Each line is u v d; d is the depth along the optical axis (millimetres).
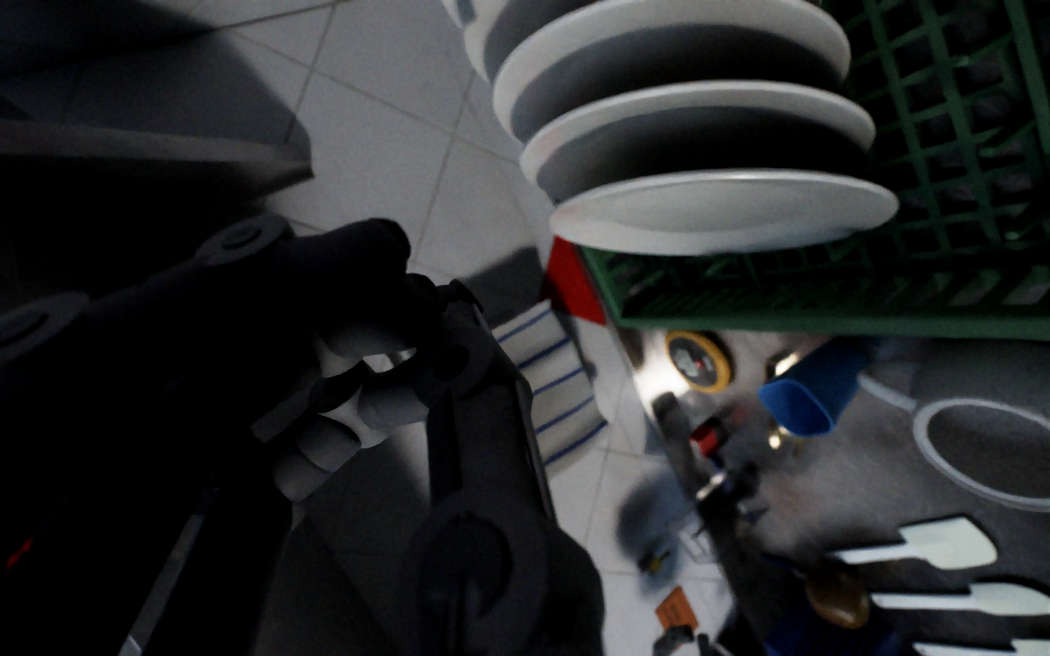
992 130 296
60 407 56
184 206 485
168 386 78
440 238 645
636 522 780
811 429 448
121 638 61
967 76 304
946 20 289
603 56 320
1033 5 267
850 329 352
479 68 397
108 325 61
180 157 383
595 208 377
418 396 81
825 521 628
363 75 604
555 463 625
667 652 595
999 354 329
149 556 65
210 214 527
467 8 390
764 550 794
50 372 57
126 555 63
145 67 507
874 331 337
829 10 334
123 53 499
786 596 808
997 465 378
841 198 309
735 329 456
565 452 634
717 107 292
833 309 371
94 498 64
